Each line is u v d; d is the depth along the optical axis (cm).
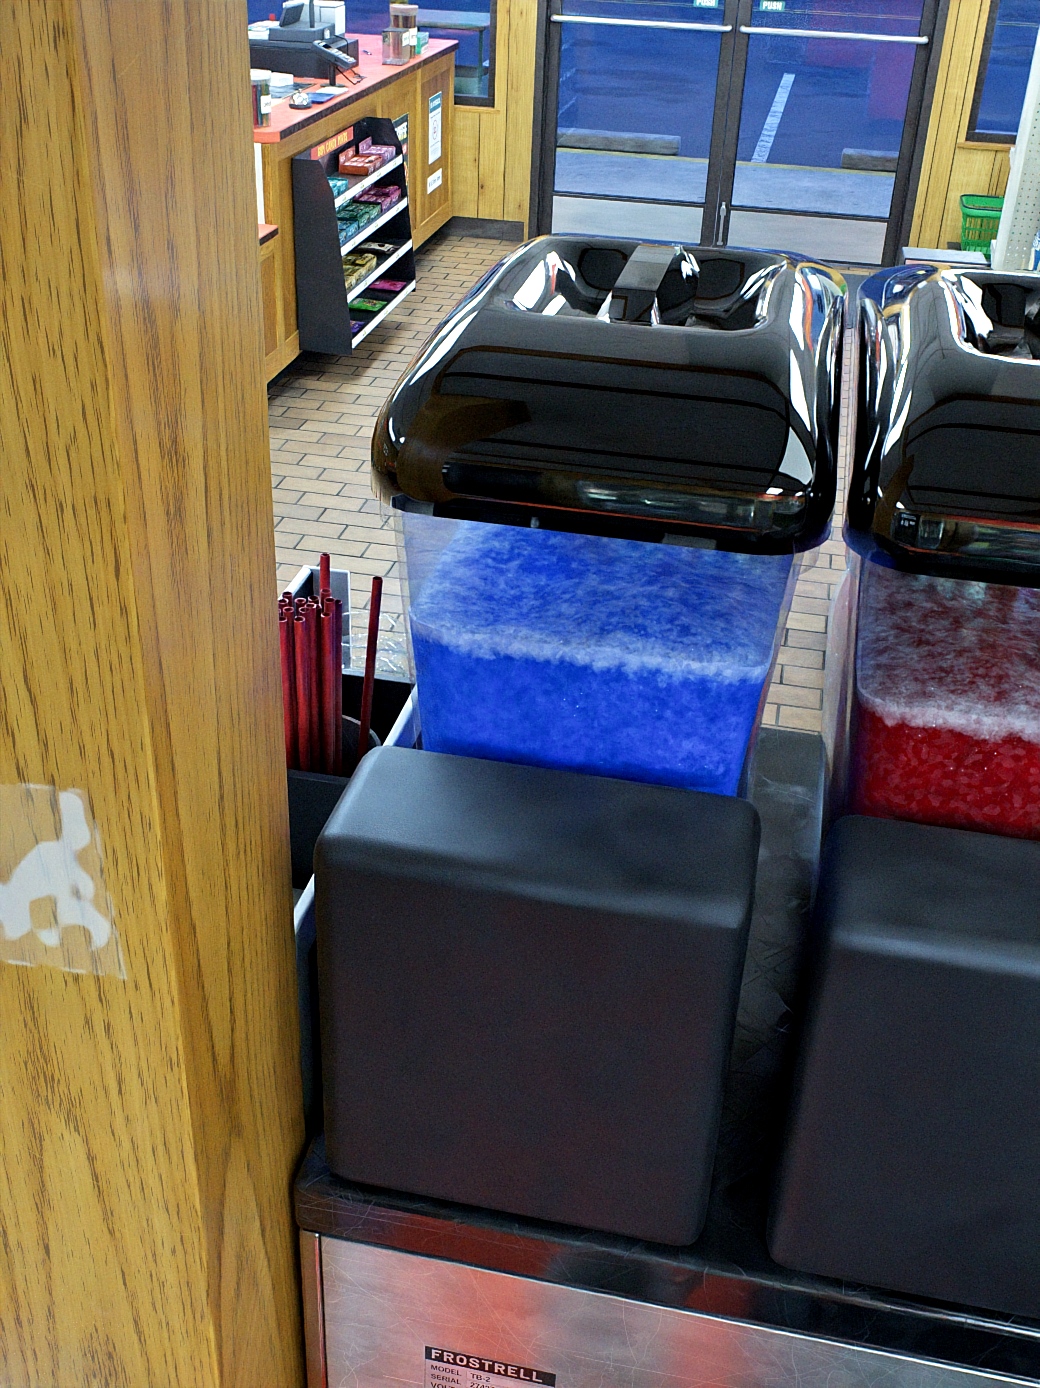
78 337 41.6
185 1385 66.4
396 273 613.3
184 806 52.2
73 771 49.7
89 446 43.3
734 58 685.2
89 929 53.3
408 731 88.0
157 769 49.4
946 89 668.2
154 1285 63.1
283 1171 71.6
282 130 492.7
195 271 46.9
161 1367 66.1
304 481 468.2
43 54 37.9
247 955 61.5
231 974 59.8
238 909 59.6
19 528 45.3
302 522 441.1
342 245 524.5
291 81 570.9
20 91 38.5
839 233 713.5
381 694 92.7
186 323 46.7
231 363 50.9
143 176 42.4
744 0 672.3
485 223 742.9
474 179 733.6
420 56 650.4
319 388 544.4
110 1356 66.5
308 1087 76.7
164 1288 63.1
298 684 82.3
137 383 43.9
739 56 684.3
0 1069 58.2
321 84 571.2
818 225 713.7
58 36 37.5
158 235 43.9
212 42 45.8
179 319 46.2
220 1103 60.7
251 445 53.8
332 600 82.2
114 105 40.1
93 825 50.7
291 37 580.9
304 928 71.9
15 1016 56.5
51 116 38.6
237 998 61.0
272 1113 68.4
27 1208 62.4
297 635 80.5
